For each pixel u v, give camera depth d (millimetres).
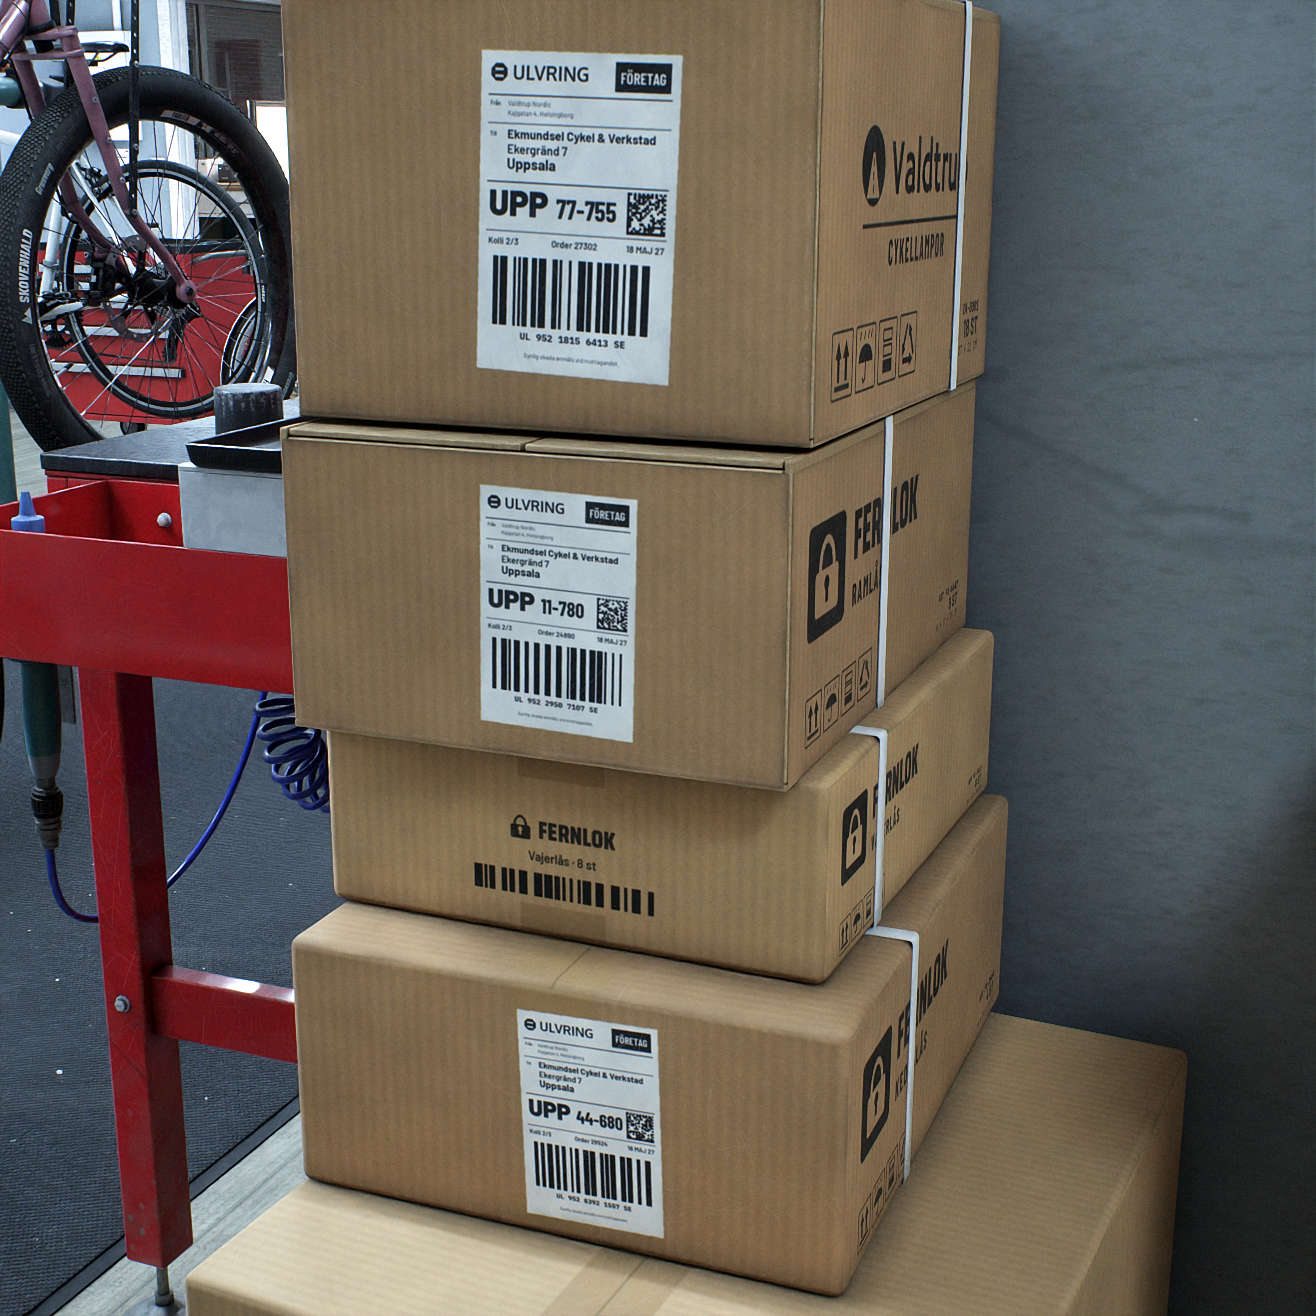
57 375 3005
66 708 1760
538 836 961
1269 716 1135
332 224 919
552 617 901
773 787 878
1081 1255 946
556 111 860
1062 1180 1015
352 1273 931
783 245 834
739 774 883
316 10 895
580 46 849
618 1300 910
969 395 1126
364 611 941
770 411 855
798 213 828
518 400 902
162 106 3096
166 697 4164
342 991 972
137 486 1688
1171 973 1199
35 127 2903
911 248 968
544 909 971
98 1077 2478
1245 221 1073
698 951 940
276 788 3581
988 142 1095
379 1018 967
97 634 1468
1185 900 1183
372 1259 943
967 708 1124
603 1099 929
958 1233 965
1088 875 1204
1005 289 1134
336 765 1002
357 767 996
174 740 3866
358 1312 900
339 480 928
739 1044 892
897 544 1011
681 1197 926
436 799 981
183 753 3785
